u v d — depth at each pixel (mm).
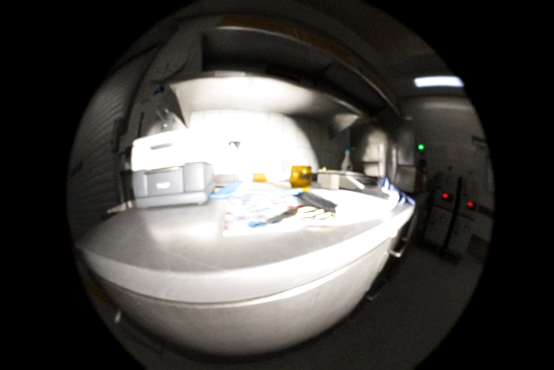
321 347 369
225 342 96
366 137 668
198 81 272
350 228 144
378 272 295
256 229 139
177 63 286
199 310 71
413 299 413
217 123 597
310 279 106
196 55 340
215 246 103
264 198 295
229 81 331
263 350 146
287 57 483
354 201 210
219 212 197
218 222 158
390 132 487
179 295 62
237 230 133
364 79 536
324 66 531
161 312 54
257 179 746
